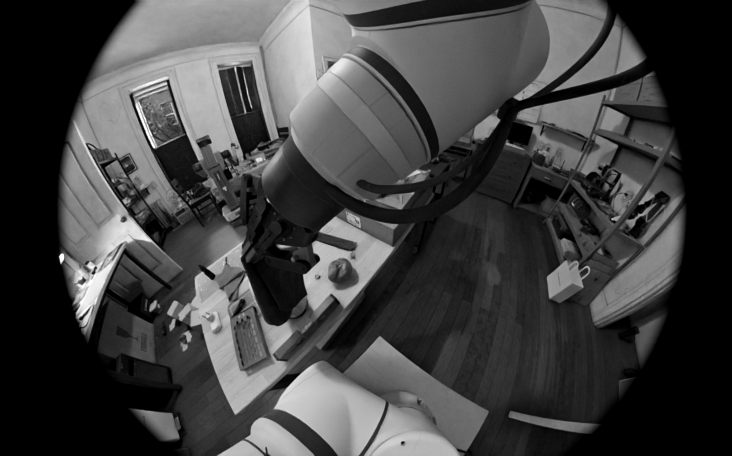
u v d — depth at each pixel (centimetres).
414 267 127.1
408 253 119.9
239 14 88.4
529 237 135.9
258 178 13.1
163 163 154.1
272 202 9.2
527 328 67.0
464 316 87.9
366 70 5.5
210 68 150.1
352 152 7.1
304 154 7.8
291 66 197.0
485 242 140.3
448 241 147.1
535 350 52.7
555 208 144.0
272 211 12.6
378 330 87.8
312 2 107.9
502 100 6.8
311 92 7.1
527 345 57.8
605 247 58.5
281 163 8.6
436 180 7.7
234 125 257.8
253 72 226.0
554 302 73.1
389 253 55.0
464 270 118.7
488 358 60.8
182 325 64.8
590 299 53.5
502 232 148.3
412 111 6.1
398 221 7.1
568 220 97.0
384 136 6.8
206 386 37.3
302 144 7.2
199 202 165.8
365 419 12.7
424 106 6.0
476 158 7.6
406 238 141.0
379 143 7.0
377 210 7.3
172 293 84.9
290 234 12.5
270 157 254.2
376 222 55.3
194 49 102.4
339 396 16.1
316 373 19.6
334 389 17.3
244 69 214.3
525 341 60.5
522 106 6.5
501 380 47.0
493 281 105.1
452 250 137.6
